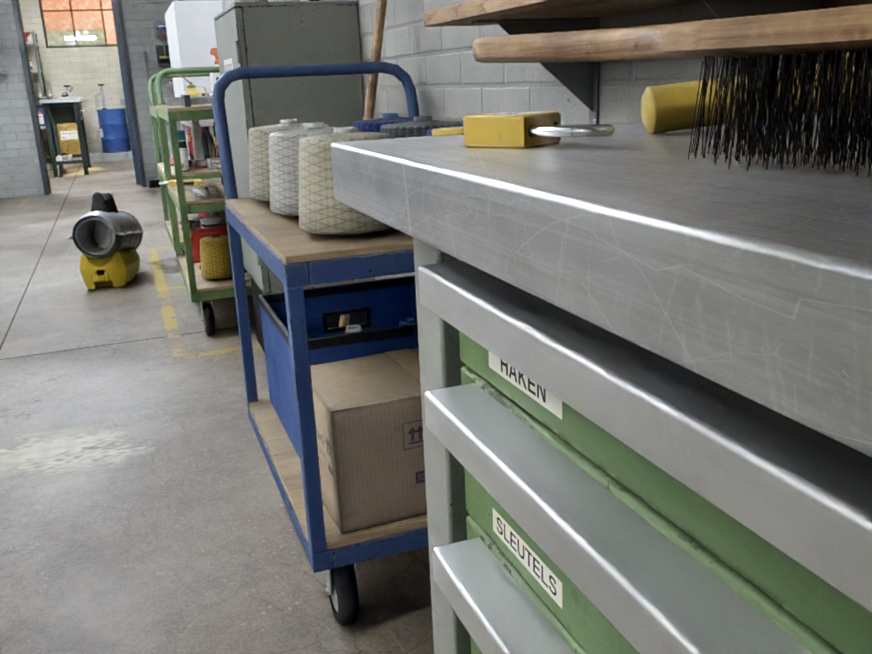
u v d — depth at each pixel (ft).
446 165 1.286
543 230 0.963
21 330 11.256
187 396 8.561
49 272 14.867
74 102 31.635
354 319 8.924
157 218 20.584
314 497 4.351
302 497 4.964
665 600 1.001
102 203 13.347
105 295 12.991
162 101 11.955
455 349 1.818
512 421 1.537
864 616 0.824
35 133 25.899
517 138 1.521
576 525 1.175
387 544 4.574
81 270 13.230
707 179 0.994
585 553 1.125
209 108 9.781
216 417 7.981
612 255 0.831
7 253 16.860
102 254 13.886
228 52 8.528
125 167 34.929
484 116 1.556
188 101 9.769
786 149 1.121
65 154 34.682
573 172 1.123
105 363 9.723
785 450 0.784
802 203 0.795
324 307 6.456
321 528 4.409
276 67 6.308
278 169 4.937
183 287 13.276
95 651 4.712
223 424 7.808
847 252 0.585
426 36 6.519
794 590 0.913
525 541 1.599
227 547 5.716
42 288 13.656
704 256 0.697
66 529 6.049
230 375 9.127
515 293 1.391
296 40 8.008
